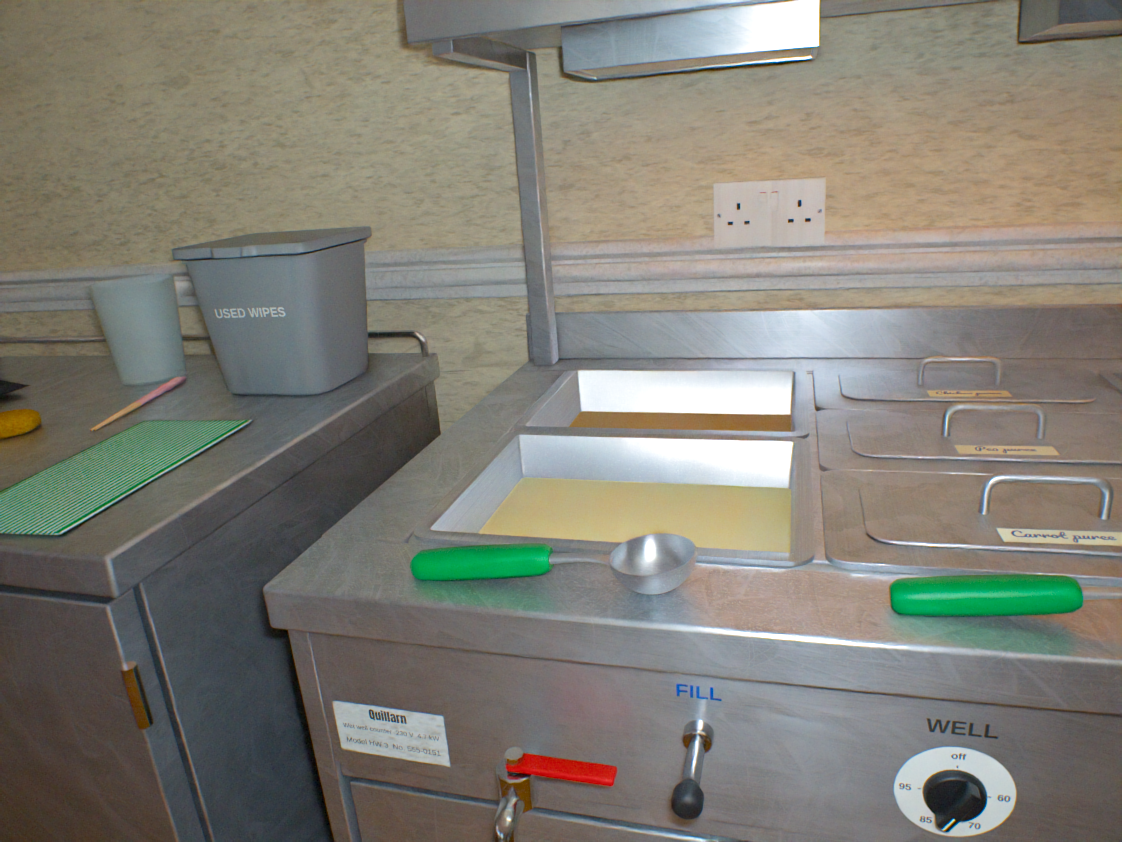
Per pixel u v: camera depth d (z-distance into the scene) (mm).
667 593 560
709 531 745
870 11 913
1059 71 962
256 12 1217
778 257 1111
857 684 499
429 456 858
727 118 1085
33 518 713
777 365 1095
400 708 639
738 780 572
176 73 1287
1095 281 1017
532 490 868
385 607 583
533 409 975
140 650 689
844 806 555
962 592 496
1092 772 496
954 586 501
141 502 740
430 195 1237
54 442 940
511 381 1118
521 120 1078
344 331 1072
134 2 1267
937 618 506
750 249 1111
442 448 879
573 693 587
